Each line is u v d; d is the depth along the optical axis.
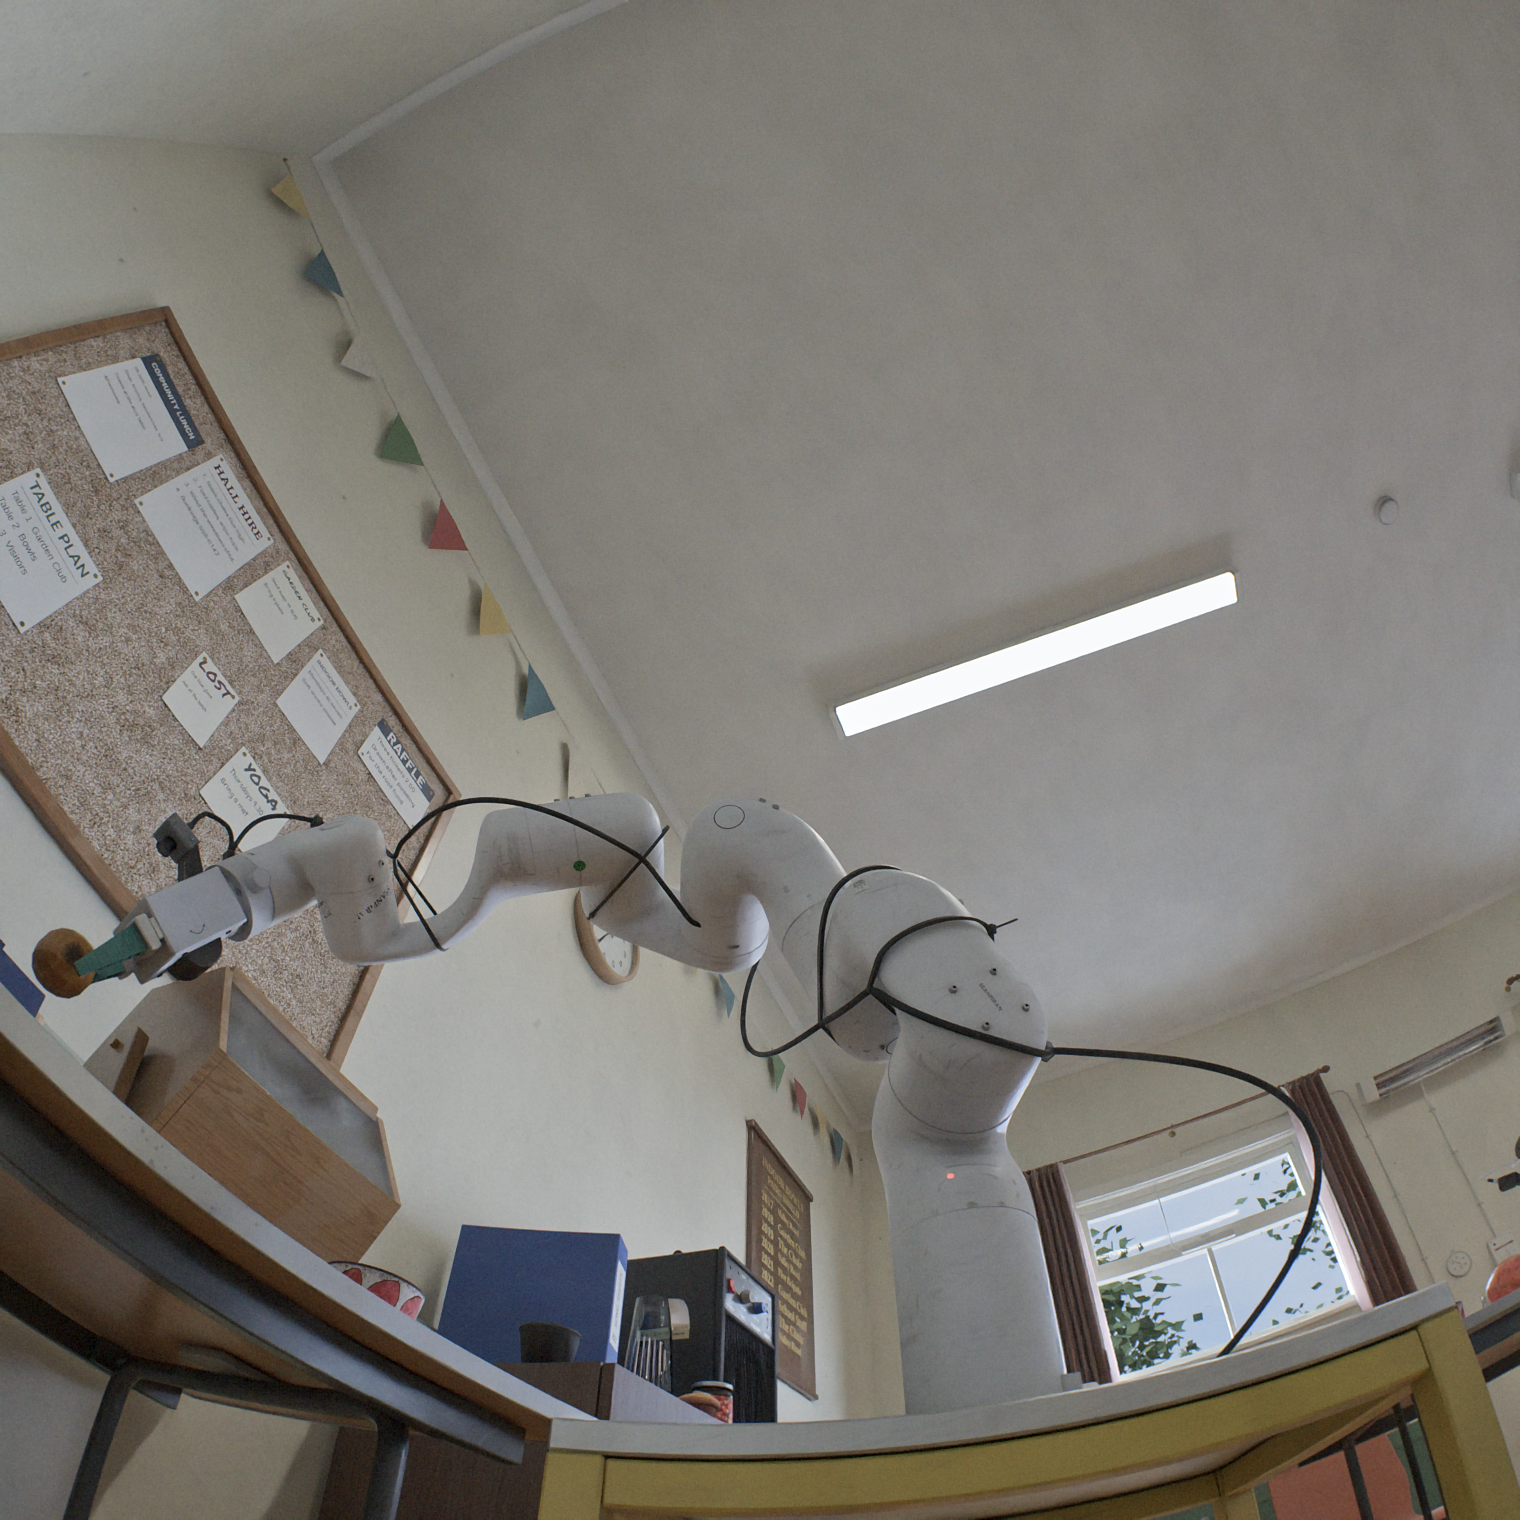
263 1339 0.392
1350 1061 3.382
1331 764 3.127
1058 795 3.239
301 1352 0.412
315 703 1.515
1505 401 2.221
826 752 3.158
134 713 1.079
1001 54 1.855
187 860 0.667
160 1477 0.626
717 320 2.354
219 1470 0.705
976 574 2.769
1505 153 1.697
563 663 2.813
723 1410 1.188
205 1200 0.365
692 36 1.872
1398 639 2.799
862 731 3.107
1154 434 2.470
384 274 2.249
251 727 1.327
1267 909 3.570
